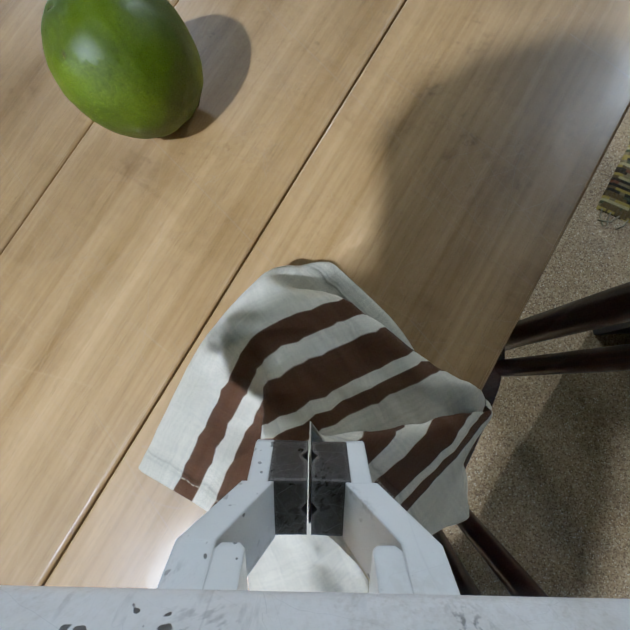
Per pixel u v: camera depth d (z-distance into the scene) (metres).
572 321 0.354
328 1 0.224
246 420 0.179
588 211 0.916
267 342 0.152
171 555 0.067
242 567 0.066
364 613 0.051
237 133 0.215
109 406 0.193
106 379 0.196
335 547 0.150
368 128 0.204
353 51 0.215
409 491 0.147
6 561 0.184
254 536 0.082
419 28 0.212
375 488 0.084
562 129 0.189
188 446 0.179
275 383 0.149
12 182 0.230
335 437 0.121
